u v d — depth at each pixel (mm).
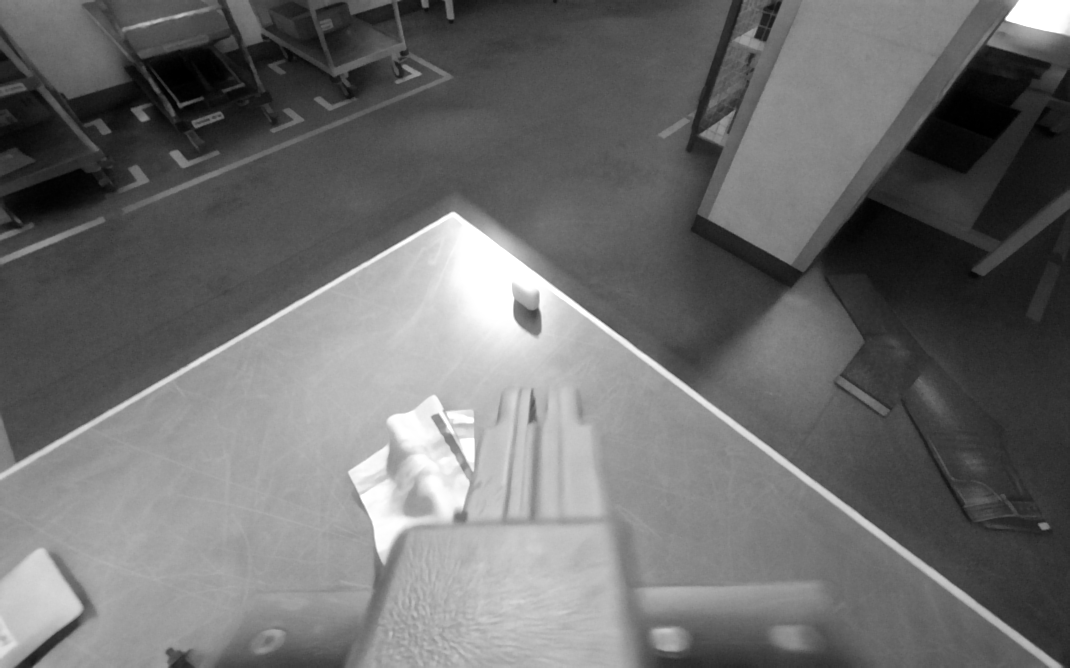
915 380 1582
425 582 50
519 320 676
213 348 1641
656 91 2846
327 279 1851
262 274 1863
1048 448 1455
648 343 1681
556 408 135
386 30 3351
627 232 2049
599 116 2654
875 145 1363
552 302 698
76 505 510
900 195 1934
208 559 479
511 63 3053
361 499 518
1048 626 1164
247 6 2814
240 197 2160
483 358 635
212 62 2746
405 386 606
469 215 2104
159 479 528
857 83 1308
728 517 511
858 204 1813
